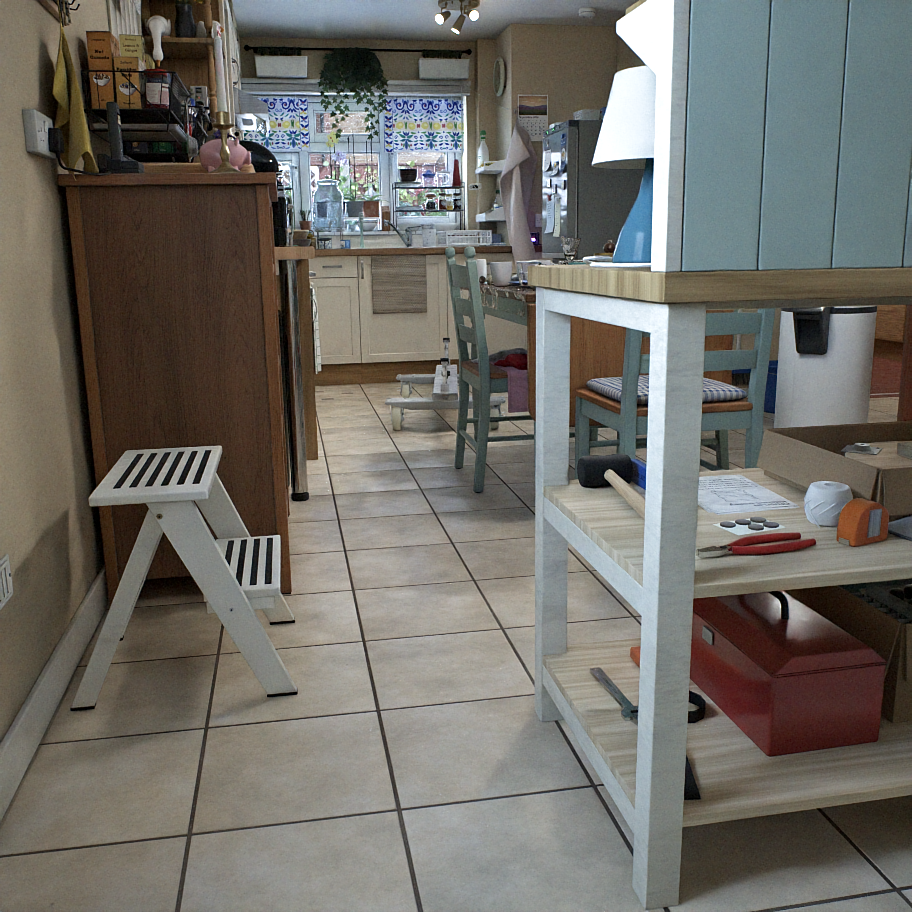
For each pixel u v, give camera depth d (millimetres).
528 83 5967
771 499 1505
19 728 1565
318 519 3071
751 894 1255
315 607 2310
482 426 3312
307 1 5266
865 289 1078
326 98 6181
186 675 1947
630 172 5003
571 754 1616
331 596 2382
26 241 1830
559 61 5972
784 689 1320
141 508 2290
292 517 3100
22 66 1863
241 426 2291
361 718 1755
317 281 5949
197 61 3817
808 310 3267
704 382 2705
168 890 1284
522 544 2774
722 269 1043
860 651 1332
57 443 1989
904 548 1258
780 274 1055
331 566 2610
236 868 1329
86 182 2084
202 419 2270
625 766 1327
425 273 6056
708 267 1039
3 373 1638
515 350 3565
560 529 1535
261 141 6278
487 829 1410
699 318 1059
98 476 2248
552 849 1360
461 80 6414
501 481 3532
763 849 1349
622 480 1525
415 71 6346
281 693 1846
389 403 4517
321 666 1979
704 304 1056
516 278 3547
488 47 6303
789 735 1339
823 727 1349
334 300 6000
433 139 6489
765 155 1023
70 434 2110
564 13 5642
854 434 1694
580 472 1610
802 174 1035
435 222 6803
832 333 3325
